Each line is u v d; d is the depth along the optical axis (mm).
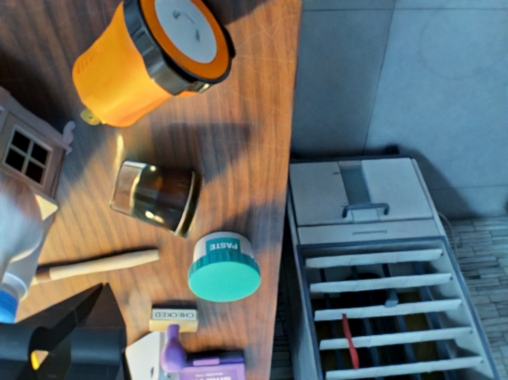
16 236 262
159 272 505
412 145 1453
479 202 1660
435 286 1241
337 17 1150
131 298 536
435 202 1642
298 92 1293
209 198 434
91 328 205
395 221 1237
